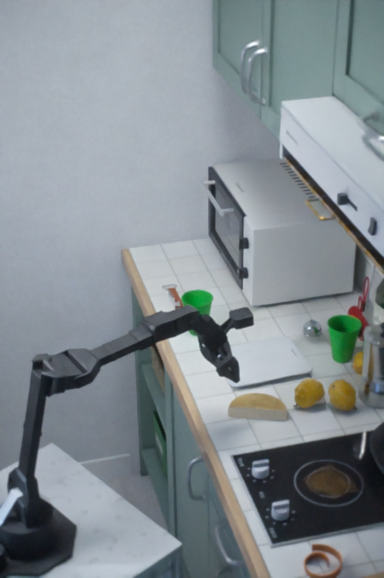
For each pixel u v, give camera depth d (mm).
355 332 2459
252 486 2116
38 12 2661
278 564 1931
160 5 2735
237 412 2320
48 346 3179
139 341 2085
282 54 2264
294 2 2142
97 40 2738
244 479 2136
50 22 2682
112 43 2753
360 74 1854
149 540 2185
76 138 2861
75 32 2712
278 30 2268
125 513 2259
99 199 2973
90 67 2770
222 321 2695
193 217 3083
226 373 2222
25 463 2075
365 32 1806
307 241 2667
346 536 1994
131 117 2872
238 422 2315
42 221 2961
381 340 2273
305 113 1891
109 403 3349
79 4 2678
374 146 1746
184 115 2911
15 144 2824
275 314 2722
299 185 2839
